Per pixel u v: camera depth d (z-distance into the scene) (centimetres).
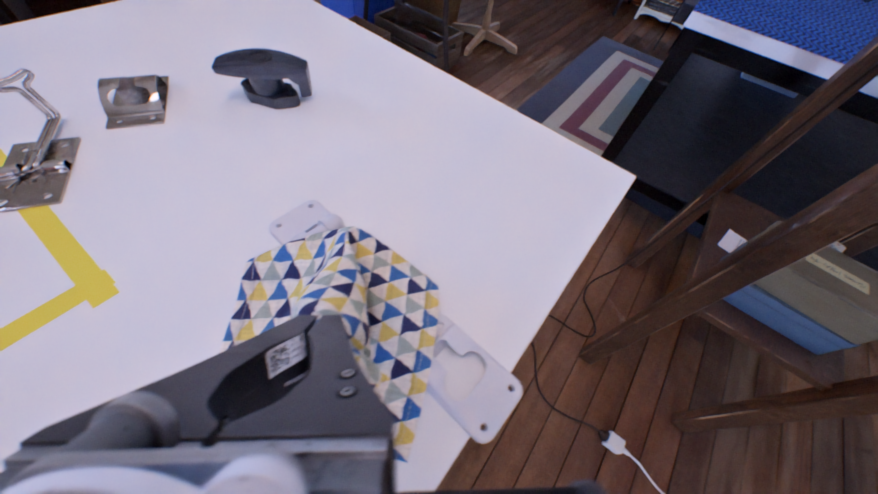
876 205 39.2
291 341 12.9
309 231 27.2
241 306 24.3
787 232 46.8
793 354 62.6
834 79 63.7
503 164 36.7
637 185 118.4
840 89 63.7
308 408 8.7
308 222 28.8
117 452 5.8
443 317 25.3
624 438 89.4
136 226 27.2
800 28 82.2
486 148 38.0
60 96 34.8
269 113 37.1
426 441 21.0
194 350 22.4
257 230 28.3
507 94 178.9
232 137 34.3
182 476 5.6
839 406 58.3
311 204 30.0
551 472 83.0
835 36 81.8
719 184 87.0
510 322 26.2
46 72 36.6
